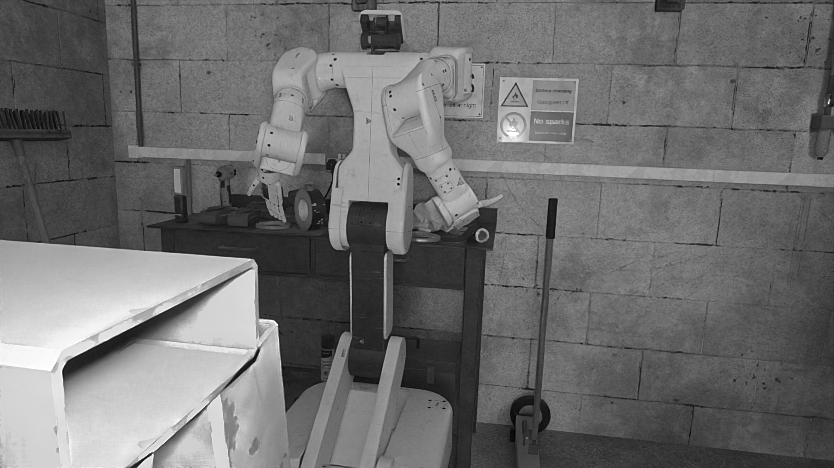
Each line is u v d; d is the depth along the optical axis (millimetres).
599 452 2162
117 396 126
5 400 84
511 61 2090
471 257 1716
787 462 2126
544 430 2314
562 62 2060
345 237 1535
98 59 2314
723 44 1958
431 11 2107
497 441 2219
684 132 2031
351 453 1526
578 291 2200
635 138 2063
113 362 144
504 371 2310
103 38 2334
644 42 2001
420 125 1221
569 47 2047
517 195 2173
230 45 2265
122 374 137
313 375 2275
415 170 2225
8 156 1920
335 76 1530
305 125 2269
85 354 148
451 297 2293
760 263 2065
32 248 150
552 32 2047
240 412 145
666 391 2209
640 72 2020
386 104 1263
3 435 85
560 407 2296
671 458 2134
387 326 1617
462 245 1703
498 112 2126
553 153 2123
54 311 101
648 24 1988
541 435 2274
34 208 1906
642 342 2192
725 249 2078
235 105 2306
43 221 1924
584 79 2058
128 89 2376
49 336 89
